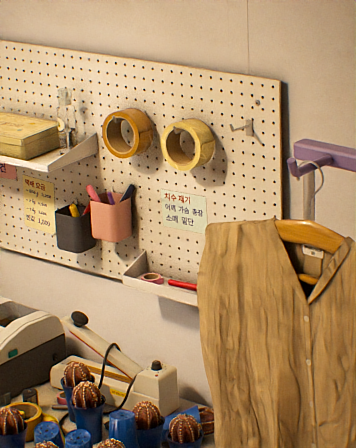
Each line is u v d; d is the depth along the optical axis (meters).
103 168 2.961
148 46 2.797
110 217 2.893
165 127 2.818
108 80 2.869
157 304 3.018
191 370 3.017
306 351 2.266
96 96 2.905
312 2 2.517
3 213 3.211
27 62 3.002
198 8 2.686
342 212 2.627
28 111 3.049
